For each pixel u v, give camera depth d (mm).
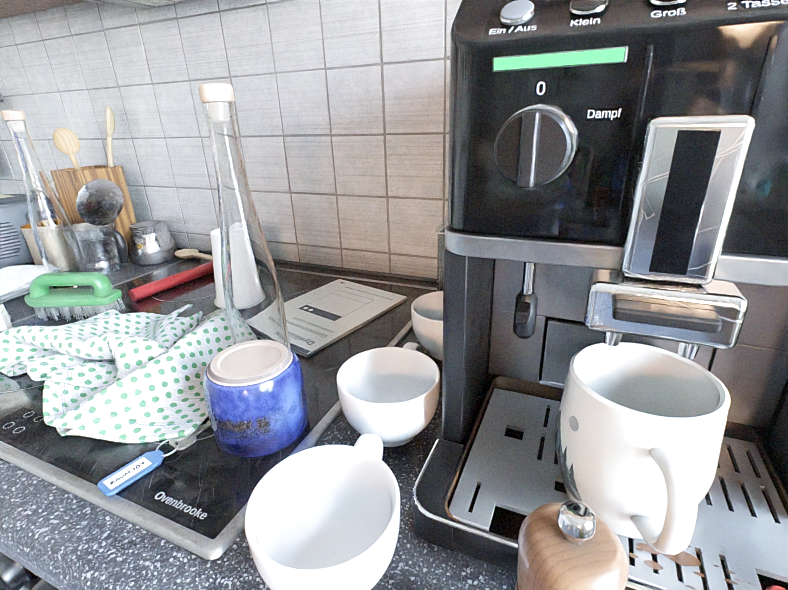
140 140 924
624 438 220
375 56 658
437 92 641
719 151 185
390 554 247
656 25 196
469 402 342
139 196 991
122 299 721
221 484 349
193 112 839
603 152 222
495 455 317
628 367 282
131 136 932
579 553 163
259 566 232
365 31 651
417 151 687
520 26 222
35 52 954
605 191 228
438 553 292
